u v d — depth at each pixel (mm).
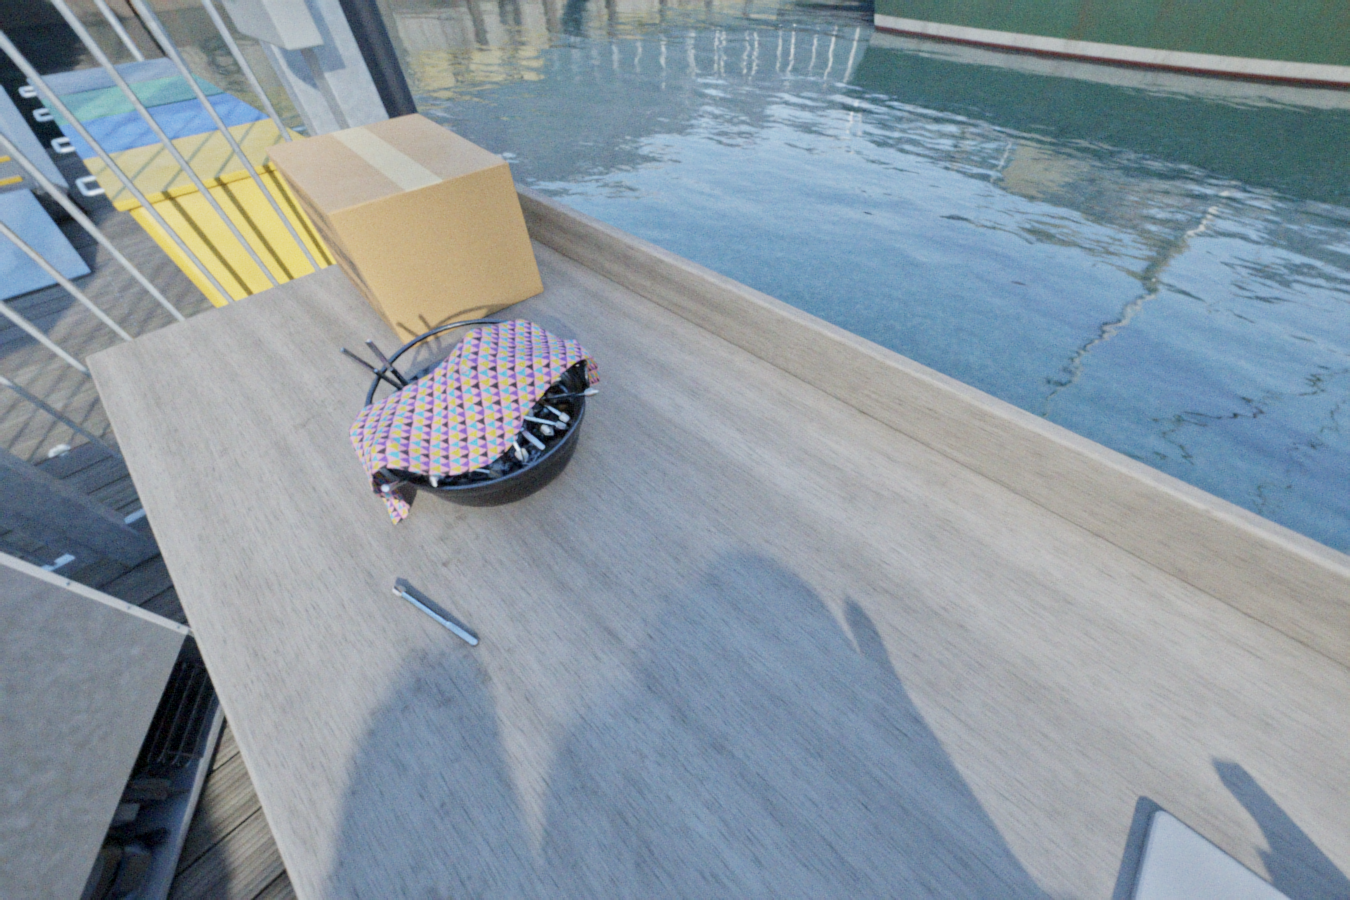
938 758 326
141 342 652
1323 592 340
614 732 340
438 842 302
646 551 432
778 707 348
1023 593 400
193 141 1345
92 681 849
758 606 397
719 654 373
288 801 317
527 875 291
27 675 764
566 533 446
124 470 1602
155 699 947
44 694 780
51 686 791
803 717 344
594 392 454
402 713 350
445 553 435
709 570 419
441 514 462
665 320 662
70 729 803
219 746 1074
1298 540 340
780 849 297
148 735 989
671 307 667
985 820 304
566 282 731
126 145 1334
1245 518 352
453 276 612
